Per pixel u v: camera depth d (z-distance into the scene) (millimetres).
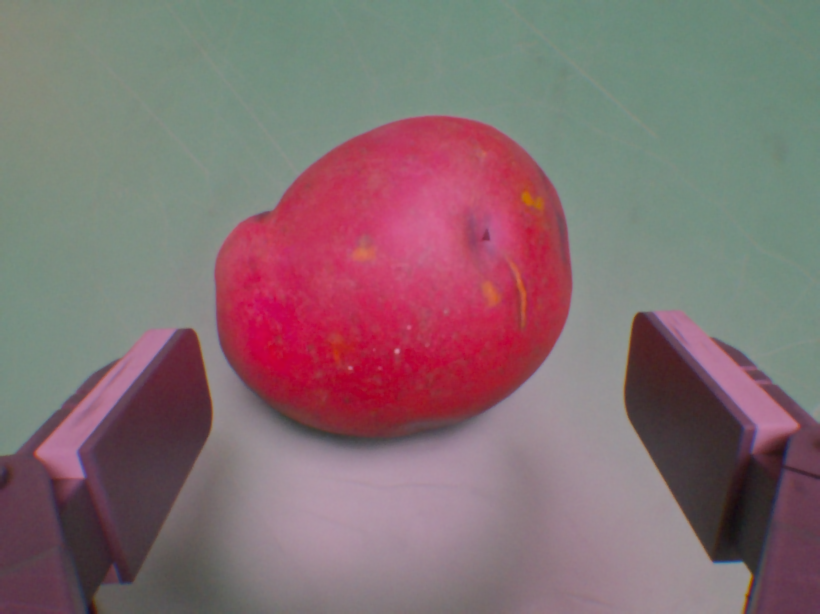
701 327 189
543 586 158
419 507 162
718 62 229
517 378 132
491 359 122
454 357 118
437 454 167
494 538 161
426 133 123
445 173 117
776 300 195
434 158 118
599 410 177
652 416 98
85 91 197
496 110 211
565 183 203
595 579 160
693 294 193
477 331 118
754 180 212
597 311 188
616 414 177
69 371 165
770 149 217
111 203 184
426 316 115
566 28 228
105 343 169
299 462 163
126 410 79
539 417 174
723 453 75
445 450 168
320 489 161
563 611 157
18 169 185
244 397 168
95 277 176
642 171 208
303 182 125
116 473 76
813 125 223
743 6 241
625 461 172
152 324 172
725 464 75
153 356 92
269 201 190
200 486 158
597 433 174
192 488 158
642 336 101
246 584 151
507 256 119
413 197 115
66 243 178
